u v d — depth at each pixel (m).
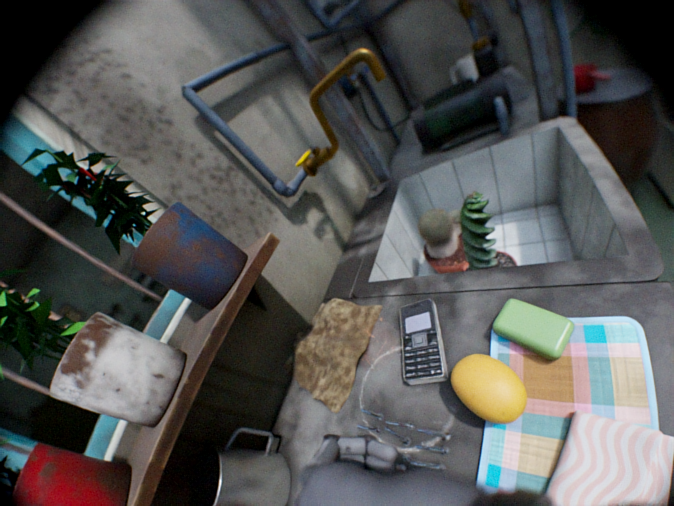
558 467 0.137
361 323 0.405
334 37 0.598
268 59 0.406
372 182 0.740
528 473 0.156
